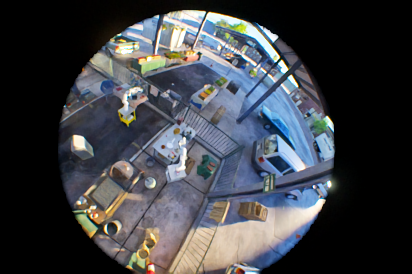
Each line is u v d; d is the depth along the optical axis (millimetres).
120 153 2991
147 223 2442
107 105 3486
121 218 2233
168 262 2109
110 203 1743
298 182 1218
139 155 3225
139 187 2804
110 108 3490
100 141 2853
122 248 1881
